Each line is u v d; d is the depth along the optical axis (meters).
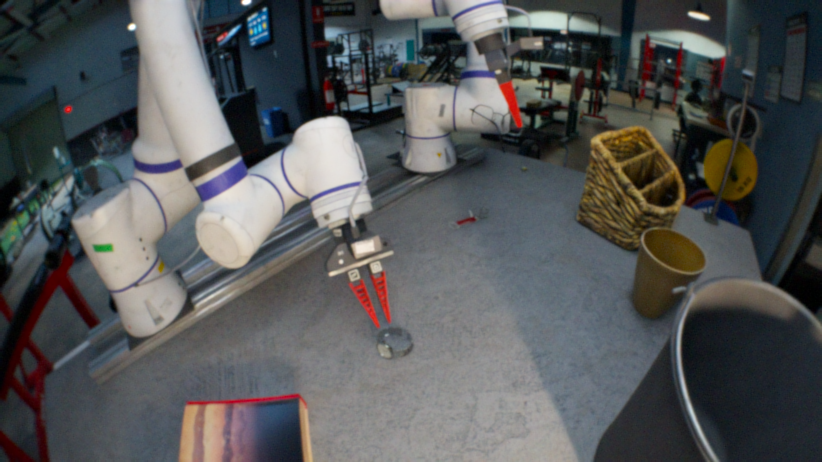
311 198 0.481
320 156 0.464
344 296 0.648
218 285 0.608
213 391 0.420
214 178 0.359
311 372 0.484
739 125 0.662
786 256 1.047
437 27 13.965
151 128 0.438
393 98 7.558
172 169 0.506
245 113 3.683
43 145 5.012
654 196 0.777
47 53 3.739
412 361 0.512
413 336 0.559
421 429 0.403
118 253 0.385
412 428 0.404
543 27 10.889
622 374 0.450
